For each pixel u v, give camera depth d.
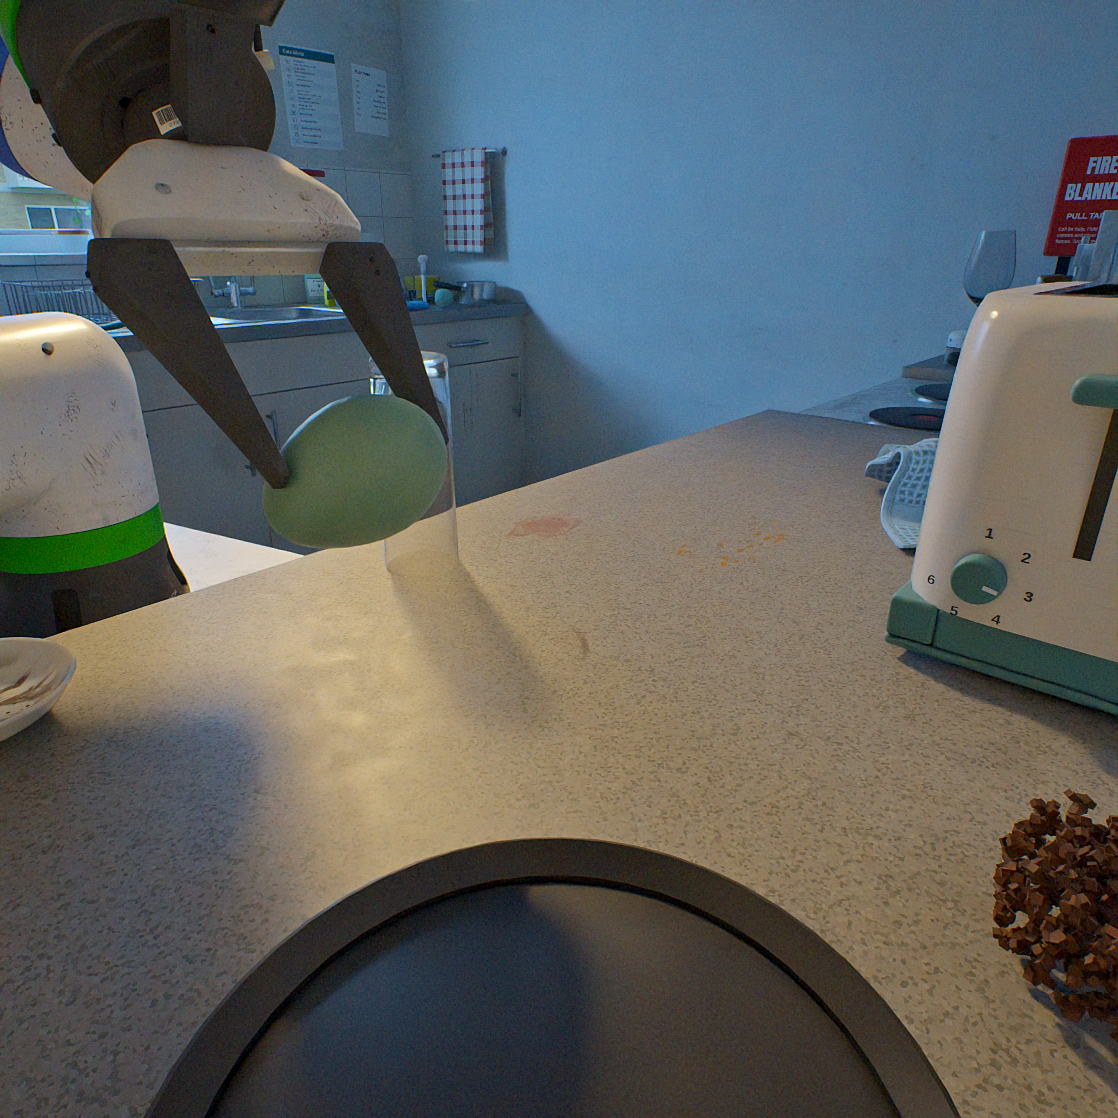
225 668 0.407
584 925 0.235
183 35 0.309
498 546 0.570
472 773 0.327
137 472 0.636
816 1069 0.195
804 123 1.977
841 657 0.419
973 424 0.365
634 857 0.254
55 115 0.338
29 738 0.349
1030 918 0.234
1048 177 1.679
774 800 0.312
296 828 0.296
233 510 2.150
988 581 0.364
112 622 0.455
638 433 2.606
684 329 2.377
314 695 0.383
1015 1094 0.205
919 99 1.796
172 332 0.293
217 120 0.336
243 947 0.246
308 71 2.586
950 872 0.277
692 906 0.243
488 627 0.451
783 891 0.268
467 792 0.316
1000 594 0.369
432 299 2.835
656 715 0.368
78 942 0.248
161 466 1.973
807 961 0.220
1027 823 0.242
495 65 2.565
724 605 0.479
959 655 0.398
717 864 0.280
